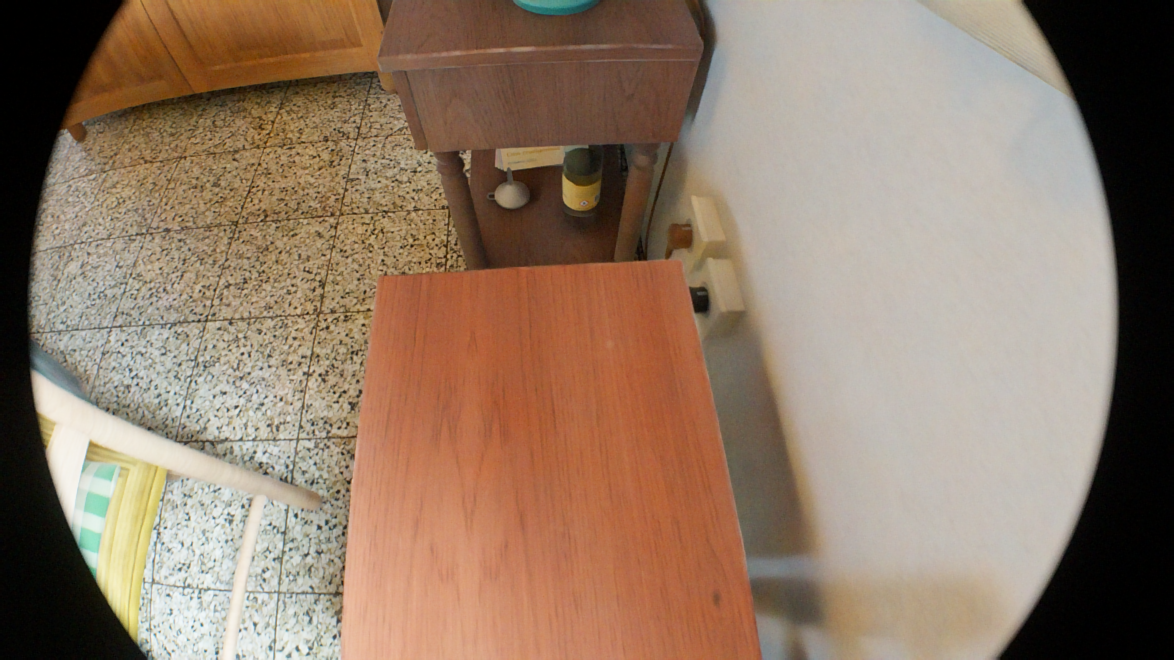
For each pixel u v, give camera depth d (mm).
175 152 1398
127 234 1240
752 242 583
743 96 575
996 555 242
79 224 1261
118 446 452
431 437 406
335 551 882
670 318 466
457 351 445
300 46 1306
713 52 659
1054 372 209
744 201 599
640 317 465
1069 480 195
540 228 1057
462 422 413
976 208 257
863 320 377
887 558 348
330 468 958
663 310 470
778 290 524
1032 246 220
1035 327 222
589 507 382
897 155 322
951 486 285
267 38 1264
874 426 367
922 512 311
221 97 1526
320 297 1150
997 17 121
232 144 1409
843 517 412
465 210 821
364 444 402
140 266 1187
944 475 291
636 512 381
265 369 1057
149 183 1334
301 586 848
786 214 495
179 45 1222
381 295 472
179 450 544
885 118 330
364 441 403
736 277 640
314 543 887
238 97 1523
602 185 1121
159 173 1354
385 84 1478
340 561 874
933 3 135
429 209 1288
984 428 258
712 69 670
